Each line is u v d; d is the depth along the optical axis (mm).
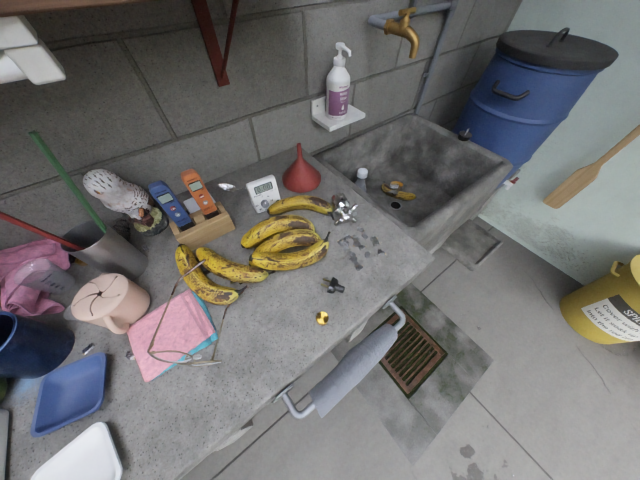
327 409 400
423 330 1264
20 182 451
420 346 1216
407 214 1033
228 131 633
